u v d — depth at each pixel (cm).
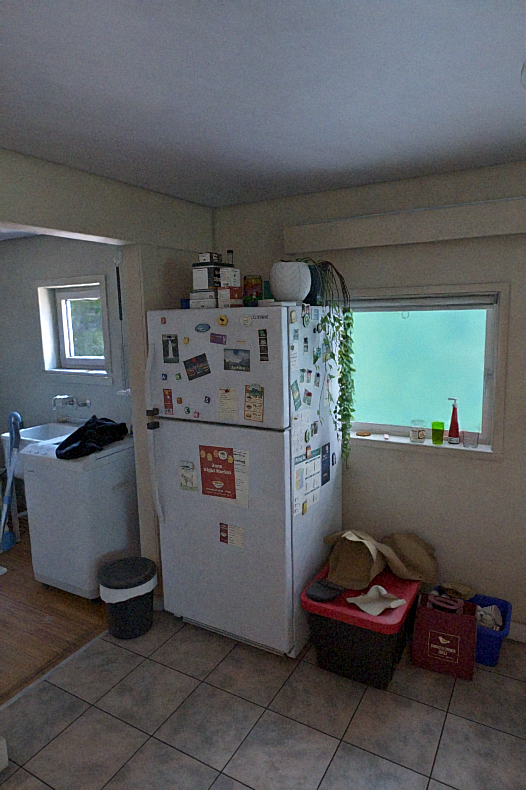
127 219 251.3
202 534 251.2
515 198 226.7
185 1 106.0
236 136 187.2
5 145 190.8
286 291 236.0
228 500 239.8
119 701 223.0
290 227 277.2
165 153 204.8
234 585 245.6
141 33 117.6
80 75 137.2
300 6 108.7
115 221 244.5
